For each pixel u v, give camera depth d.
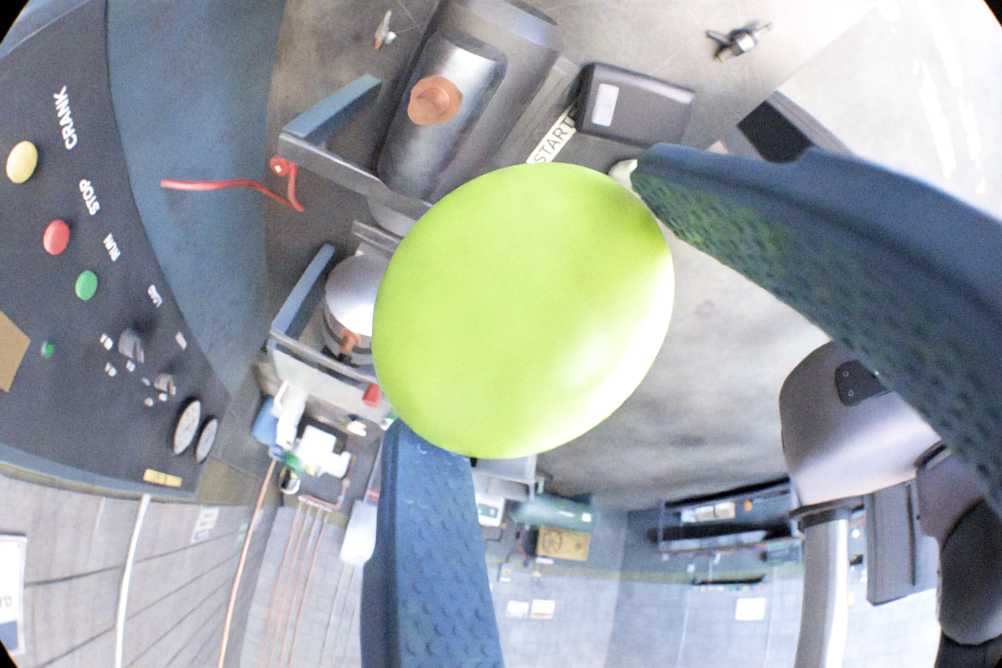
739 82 0.239
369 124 0.365
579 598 4.933
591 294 0.070
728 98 0.258
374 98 0.324
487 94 0.184
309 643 2.893
